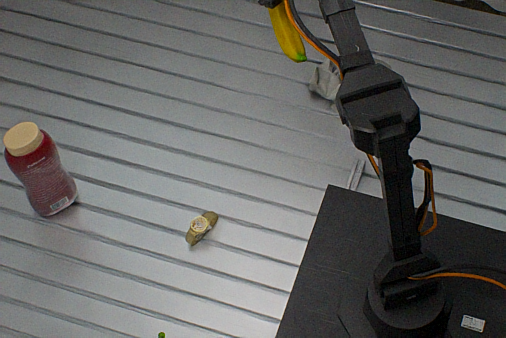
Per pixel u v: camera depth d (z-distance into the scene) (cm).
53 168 178.3
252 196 189.4
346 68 149.6
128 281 183.4
